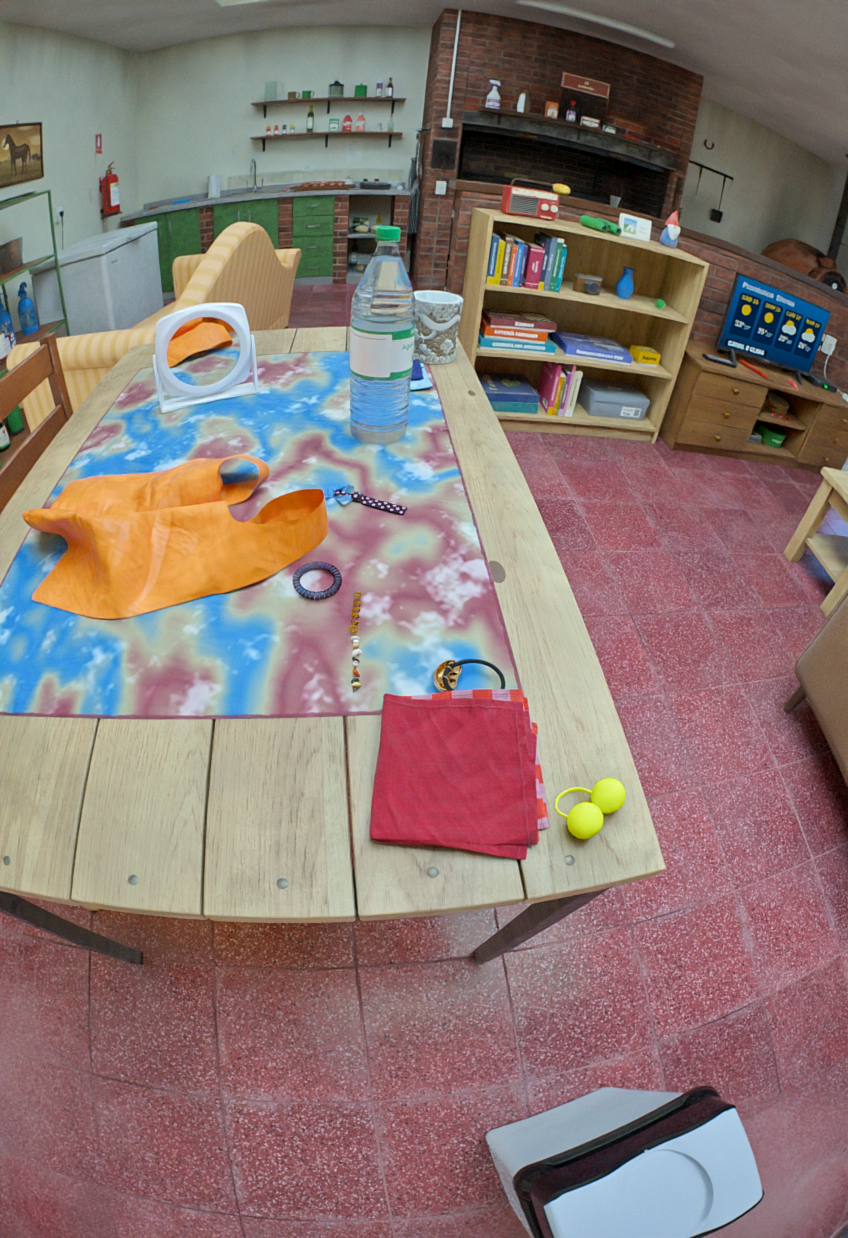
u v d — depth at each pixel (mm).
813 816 1187
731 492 2274
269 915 341
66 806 367
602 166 3744
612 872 384
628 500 2096
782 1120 611
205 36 2257
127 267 2401
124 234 2279
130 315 2603
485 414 864
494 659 521
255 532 545
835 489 1625
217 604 536
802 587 1859
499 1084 762
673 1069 762
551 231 1926
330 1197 550
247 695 468
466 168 3755
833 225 3799
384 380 683
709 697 1455
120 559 508
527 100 2708
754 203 3936
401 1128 684
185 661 484
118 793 386
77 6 912
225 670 483
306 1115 683
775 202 3879
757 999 855
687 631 1629
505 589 587
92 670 463
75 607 510
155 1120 601
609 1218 300
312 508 623
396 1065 782
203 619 521
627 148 3092
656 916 1023
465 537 639
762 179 3685
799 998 837
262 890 353
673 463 2373
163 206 3420
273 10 1947
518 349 2103
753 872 1086
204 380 815
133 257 2448
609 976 928
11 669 447
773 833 1158
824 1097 624
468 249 1973
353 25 2512
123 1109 597
